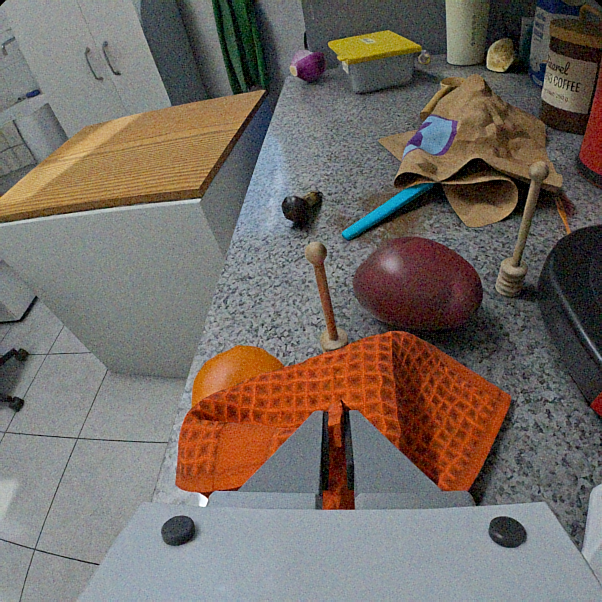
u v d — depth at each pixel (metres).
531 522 0.060
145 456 1.233
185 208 0.786
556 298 0.233
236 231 0.418
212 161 0.842
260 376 0.215
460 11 0.594
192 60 1.764
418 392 0.221
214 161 0.840
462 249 0.330
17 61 1.781
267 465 0.105
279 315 0.318
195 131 1.006
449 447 0.207
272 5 1.596
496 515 0.062
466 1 0.577
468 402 0.224
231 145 0.912
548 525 0.058
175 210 0.794
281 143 0.556
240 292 0.348
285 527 0.064
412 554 0.056
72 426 1.369
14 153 1.588
